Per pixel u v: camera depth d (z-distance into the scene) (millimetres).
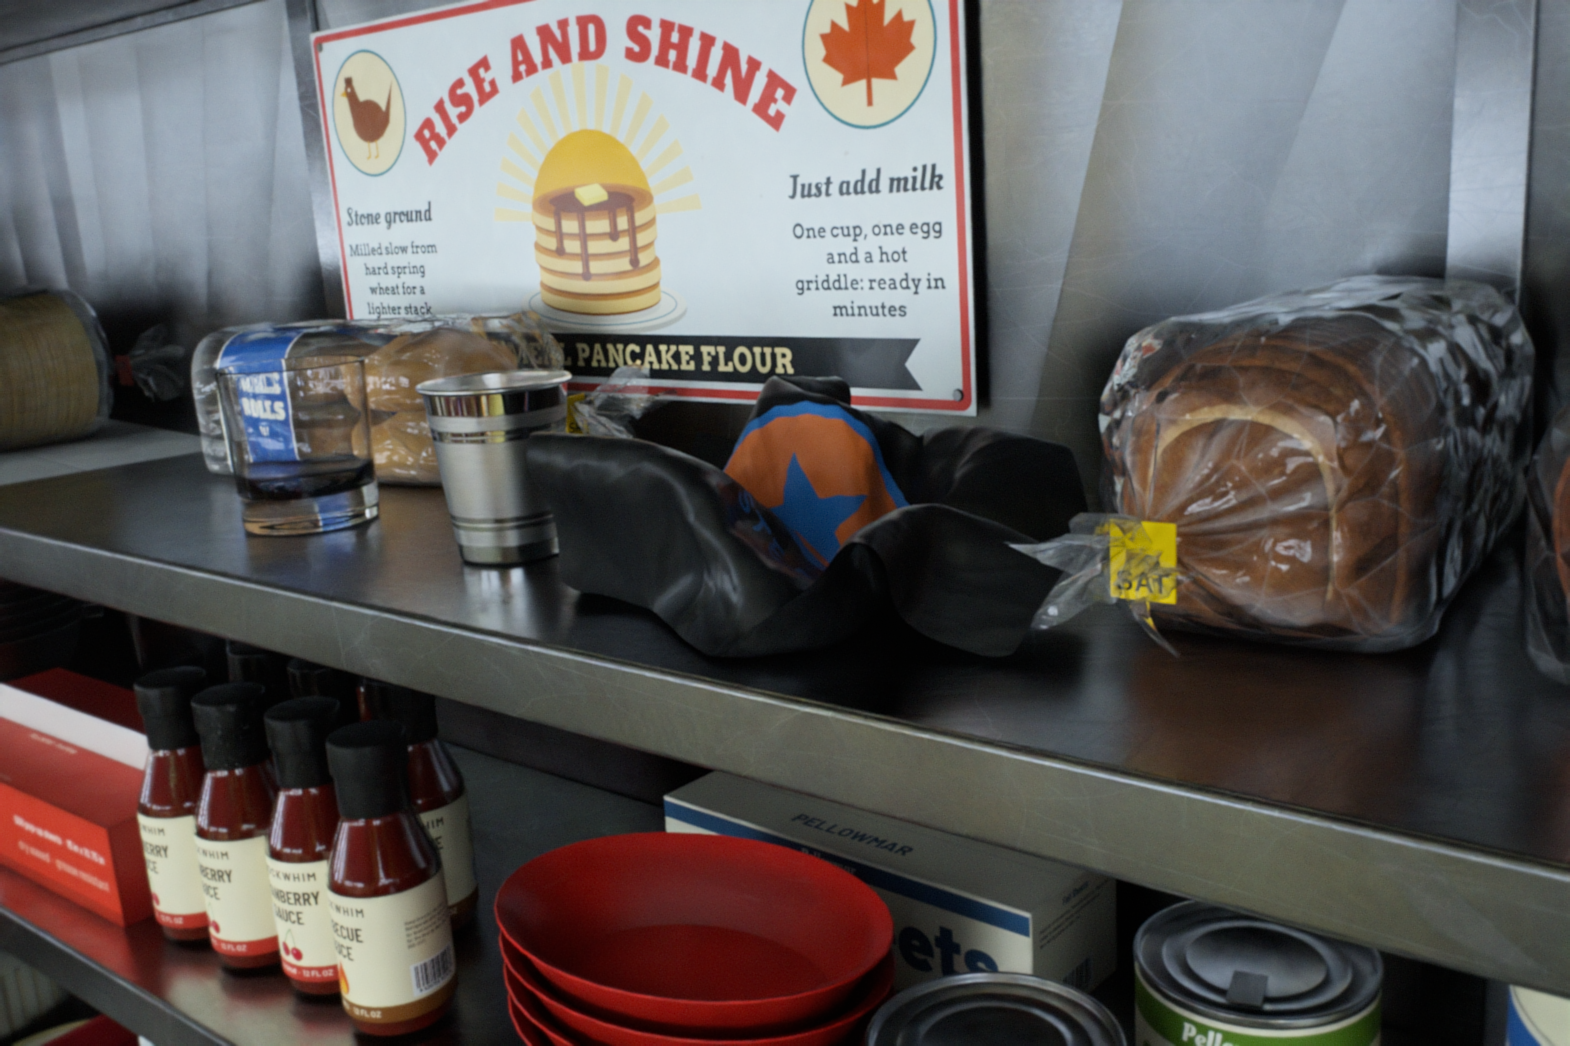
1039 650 525
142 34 1286
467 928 903
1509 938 355
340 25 1105
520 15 966
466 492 692
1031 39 748
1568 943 346
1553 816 370
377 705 860
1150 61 710
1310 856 384
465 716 1201
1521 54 603
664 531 580
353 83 1096
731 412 937
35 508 933
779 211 864
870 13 794
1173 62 703
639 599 604
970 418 822
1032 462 619
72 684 1219
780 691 499
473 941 887
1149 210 727
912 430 850
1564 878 344
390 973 771
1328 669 487
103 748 1043
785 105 844
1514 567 592
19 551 872
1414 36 633
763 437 637
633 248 948
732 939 757
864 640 550
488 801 1096
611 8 914
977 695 483
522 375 741
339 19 1104
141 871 938
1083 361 769
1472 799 382
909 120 793
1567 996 349
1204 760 418
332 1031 798
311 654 684
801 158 845
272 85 1178
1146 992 602
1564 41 598
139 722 1113
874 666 519
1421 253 651
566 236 985
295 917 816
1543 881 347
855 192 827
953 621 529
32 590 1332
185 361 1363
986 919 747
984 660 518
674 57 890
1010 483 612
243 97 1208
